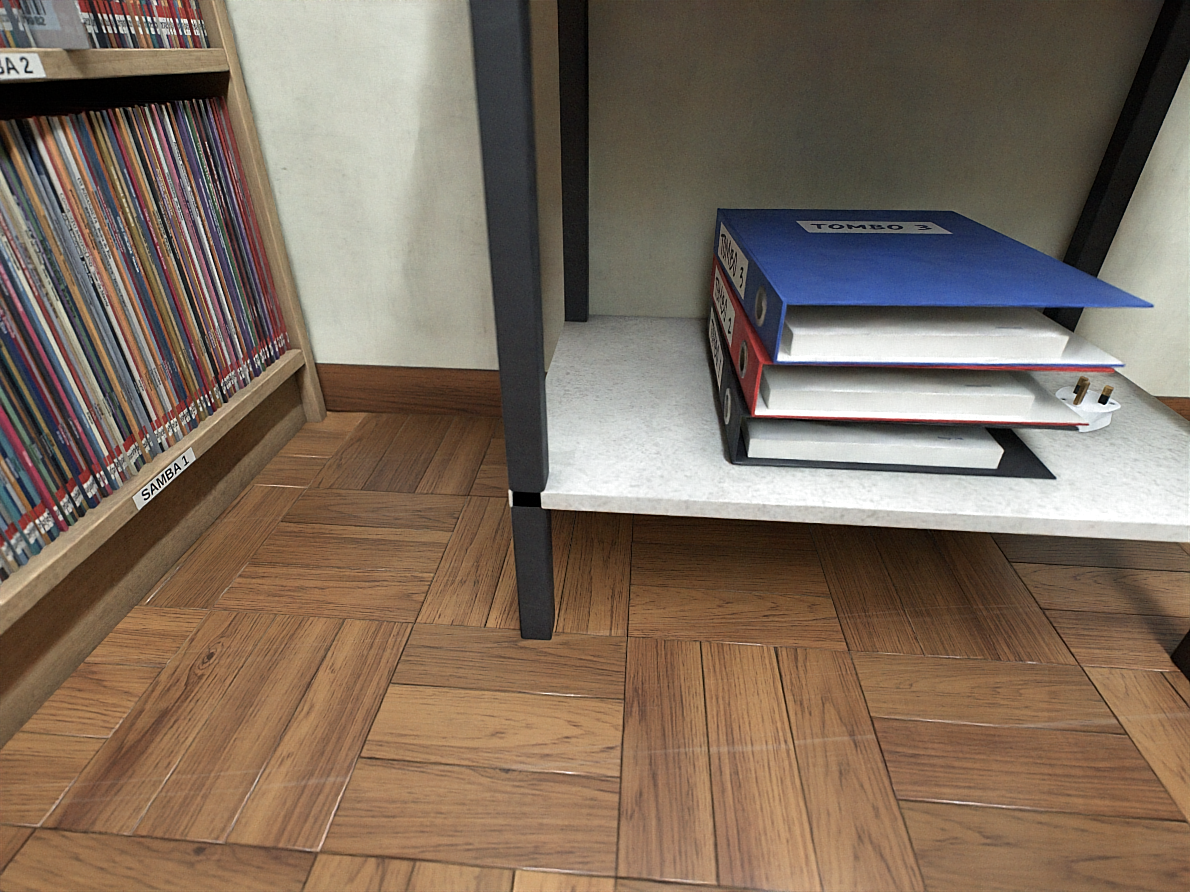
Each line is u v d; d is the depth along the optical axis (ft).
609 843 1.490
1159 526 1.597
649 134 2.477
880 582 2.227
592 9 2.279
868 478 1.748
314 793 1.584
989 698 1.830
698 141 2.477
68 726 1.733
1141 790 1.605
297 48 2.413
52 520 1.794
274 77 2.471
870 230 2.113
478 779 1.617
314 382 3.053
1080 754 1.686
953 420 1.681
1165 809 1.565
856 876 1.434
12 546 1.668
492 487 2.690
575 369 2.326
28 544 1.718
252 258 2.622
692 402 2.116
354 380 3.132
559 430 1.954
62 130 1.754
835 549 2.372
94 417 1.910
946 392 1.678
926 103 2.354
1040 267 1.768
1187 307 2.668
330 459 2.863
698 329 2.667
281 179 2.672
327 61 2.429
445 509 2.561
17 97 2.273
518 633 2.021
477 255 2.779
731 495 1.676
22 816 1.533
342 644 1.978
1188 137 2.348
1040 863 1.459
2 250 1.605
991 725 1.761
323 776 1.621
